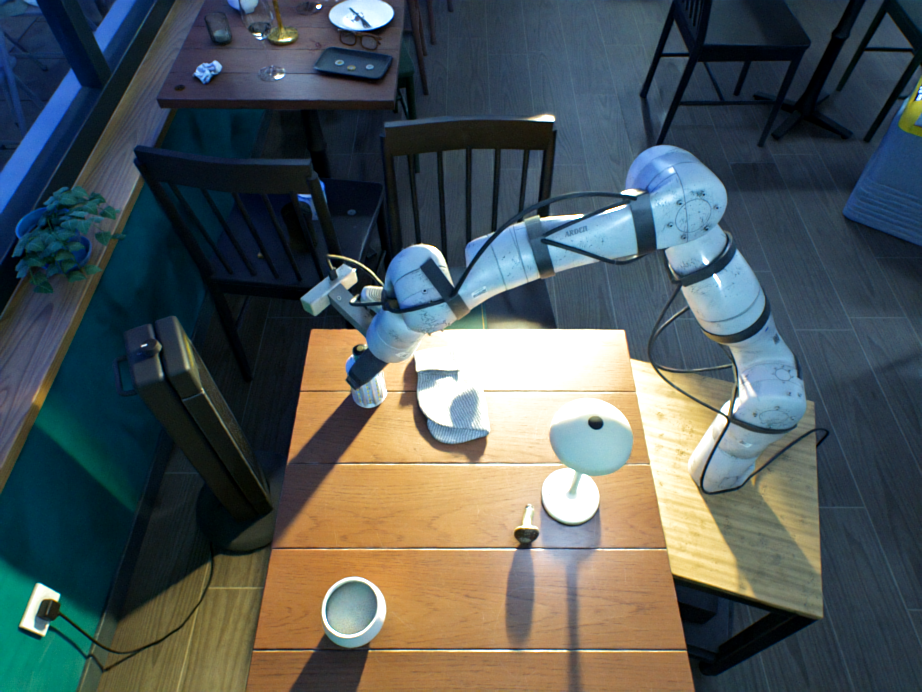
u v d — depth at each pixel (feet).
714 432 3.599
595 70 10.224
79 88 6.244
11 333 4.447
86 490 4.837
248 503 5.415
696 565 3.654
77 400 4.719
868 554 5.596
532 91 9.865
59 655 4.532
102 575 5.060
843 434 6.302
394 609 2.977
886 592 5.406
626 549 3.152
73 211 4.631
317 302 3.006
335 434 3.525
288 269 5.565
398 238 5.206
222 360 6.803
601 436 2.639
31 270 4.803
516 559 3.118
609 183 8.566
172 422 4.188
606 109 9.585
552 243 2.322
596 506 3.233
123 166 5.540
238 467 4.920
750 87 9.943
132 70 6.343
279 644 2.886
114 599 5.173
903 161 7.309
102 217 4.673
